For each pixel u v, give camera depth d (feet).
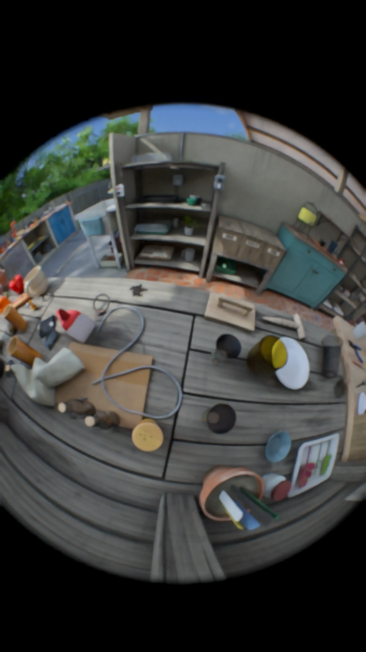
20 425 0.707
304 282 4.439
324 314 5.660
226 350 1.116
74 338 1.038
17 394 0.834
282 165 1.371
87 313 1.267
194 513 0.462
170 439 0.963
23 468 0.321
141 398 0.978
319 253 3.067
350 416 0.869
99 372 1.029
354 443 0.584
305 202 2.293
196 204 3.329
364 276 2.945
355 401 0.901
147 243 5.926
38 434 0.731
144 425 0.675
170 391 1.028
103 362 1.065
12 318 0.913
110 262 5.517
